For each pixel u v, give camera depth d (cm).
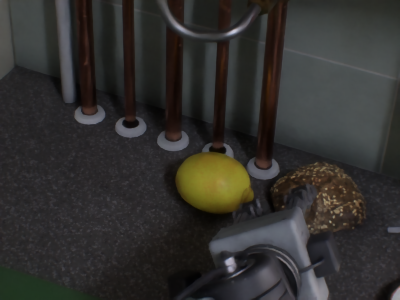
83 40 114.3
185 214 108.1
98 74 126.4
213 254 76.7
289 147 118.9
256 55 112.7
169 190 111.5
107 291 98.0
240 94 117.5
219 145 115.3
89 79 118.2
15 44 130.1
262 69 113.5
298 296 73.8
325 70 109.5
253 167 114.2
